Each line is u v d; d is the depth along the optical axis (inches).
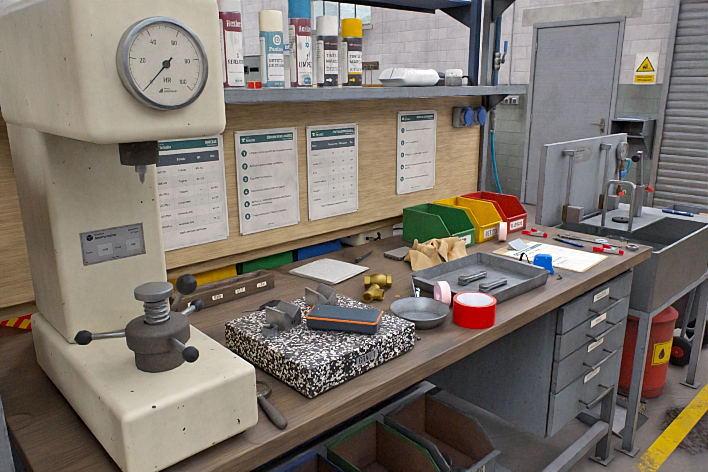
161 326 35.03
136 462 31.57
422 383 111.79
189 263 62.38
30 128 35.87
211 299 58.63
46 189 35.98
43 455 35.37
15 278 50.76
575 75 246.07
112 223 39.03
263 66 59.41
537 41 256.08
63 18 26.96
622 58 230.40
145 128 29.14
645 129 219.64
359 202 78.56
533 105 263.26
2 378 44.64
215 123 31.77
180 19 29.28
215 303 59.05
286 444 37.89
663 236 104.80
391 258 74.39
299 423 38.59
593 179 105.24
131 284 40.80
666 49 217.93
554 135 258.31
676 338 117.30
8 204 49.27
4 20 35.00
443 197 91.36
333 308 48.62
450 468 74.09
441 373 82.67
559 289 63.23
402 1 88.19
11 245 50.04
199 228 62.18
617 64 231.74
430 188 88.65
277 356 43.43
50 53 29.42
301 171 70.59
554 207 96.88
